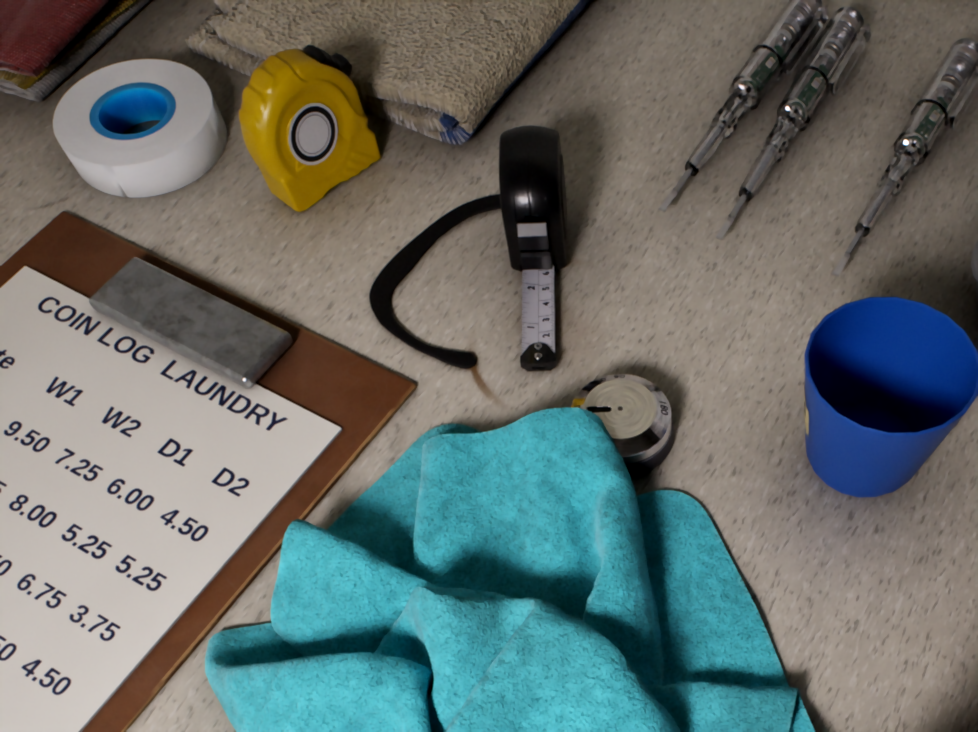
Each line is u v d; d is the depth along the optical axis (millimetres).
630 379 423
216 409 433
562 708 343
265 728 351
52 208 489
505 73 497
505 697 341
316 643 372
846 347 405
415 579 381
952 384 394
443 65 491
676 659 387
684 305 464
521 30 504
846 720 379
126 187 485
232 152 505
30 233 482
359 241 480
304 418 431
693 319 460
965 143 508
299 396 438
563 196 446
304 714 345
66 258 471
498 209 489
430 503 403
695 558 405
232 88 525
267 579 404
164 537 407
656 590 399
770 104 520
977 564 407
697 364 449
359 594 373
